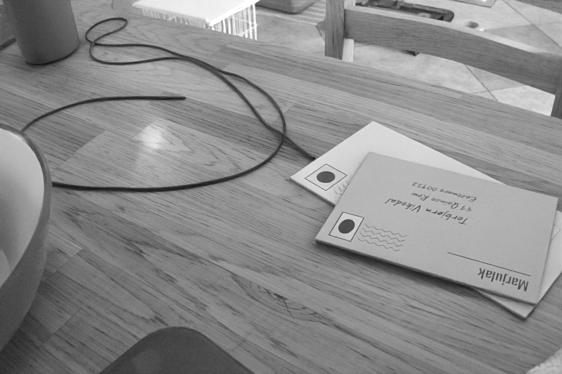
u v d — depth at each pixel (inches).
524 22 94.61
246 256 16.93
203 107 23.32
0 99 25.51
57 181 20.37
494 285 15.03
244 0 84.23
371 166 19.24
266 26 99.03
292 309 15.34
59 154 21.65
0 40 30.24
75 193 19.76
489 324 14.40
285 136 20.99
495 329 14.27
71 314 15.68
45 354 14.68
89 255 17.41
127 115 23.35
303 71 24.93
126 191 19.62
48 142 22.36
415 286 15.58
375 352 14.10
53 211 19.12
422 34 33.14
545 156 19.37
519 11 98.12
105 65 26.99
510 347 13.81
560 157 19.27
